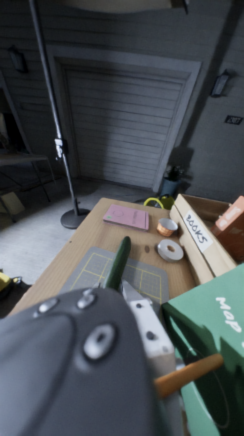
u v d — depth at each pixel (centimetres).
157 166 264.2
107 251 29.6
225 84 156.3
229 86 157.5
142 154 253.1
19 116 225.6
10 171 271.3
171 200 160.5
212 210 46.2
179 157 226.2
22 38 158.6
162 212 52.9
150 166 266.9
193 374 5.4
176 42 141.6
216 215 47.4
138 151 250.6
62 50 159.1
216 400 9.5
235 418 8.0
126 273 25.3
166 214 51.8
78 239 32.1
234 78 151.9
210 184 249.6
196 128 194.0
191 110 180.6
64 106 207.6
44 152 266.0
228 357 9.2
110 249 30.6
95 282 22.8
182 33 136.3
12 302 69.0
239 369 8.3
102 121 226.0
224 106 171.1
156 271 26.7
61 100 197.9
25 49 165.1
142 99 196.1
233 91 159.5
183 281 25.7
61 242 113.0
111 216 41.0
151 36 141.2
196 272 26.0
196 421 10.9
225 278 10.4
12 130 410.7
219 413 9.1
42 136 243.7
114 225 39.7
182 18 129.5
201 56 144.5
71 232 126.6
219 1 118.3
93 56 158.5
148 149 244.8
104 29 143.5
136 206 54.5
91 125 233.4
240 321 8.8
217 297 10.9
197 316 12.8
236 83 154.1
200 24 129.7
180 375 5.1
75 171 289.6
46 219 139.5
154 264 28.5
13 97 206.5
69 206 172.2
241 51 136.9
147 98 194.2
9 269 84.9
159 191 283.5
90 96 204.5
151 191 284.9
